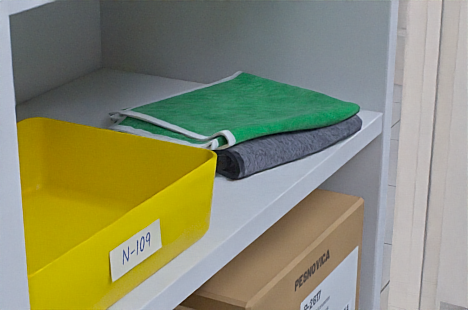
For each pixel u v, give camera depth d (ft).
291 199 2.482
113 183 2.322
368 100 2.989
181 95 2.862
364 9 2.906
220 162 2.538
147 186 2.280
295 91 2.858
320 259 2.796
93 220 2.272
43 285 1.696
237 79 2.990
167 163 2.240
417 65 7.830
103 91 3.146
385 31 2.897
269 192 2.437
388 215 11.368
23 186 2.378
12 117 1.489
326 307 2.904
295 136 2.633
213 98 2.837
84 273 1.800
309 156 2.654
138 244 1.938
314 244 2.750
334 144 2.736
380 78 2.950
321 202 2.993
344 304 3.034
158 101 2.818
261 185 2.476
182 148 2.213
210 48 3.177
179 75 3.261
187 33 3.198
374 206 3.089
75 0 3.197
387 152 3.055
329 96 2.800
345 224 2.920
